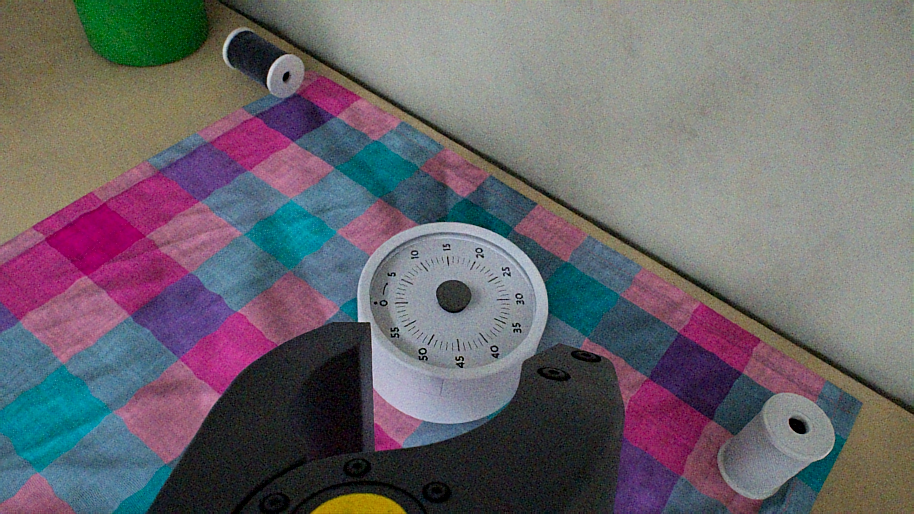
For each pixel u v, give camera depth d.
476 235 0.302
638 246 0.378
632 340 0.323
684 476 0.282
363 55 0.428
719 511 0.274
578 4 0.310
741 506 0.276
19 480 0.256
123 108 0.393
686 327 0.331
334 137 0.393
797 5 0.253
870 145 0.266
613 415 0.146
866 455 0.297
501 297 0.287
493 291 0.289
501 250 0.301
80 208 0.341
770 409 0.255
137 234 0.335
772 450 0.252
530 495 0.118
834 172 0.282
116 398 0.280
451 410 0.275
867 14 0.240
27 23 0.434
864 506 0.282
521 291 0.290
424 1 0.368
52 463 0.261
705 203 0.332
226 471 0.123
